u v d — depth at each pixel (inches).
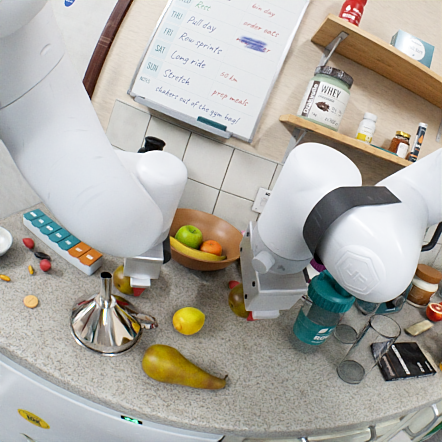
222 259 20.57
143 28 25.91
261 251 8.36
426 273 24.33
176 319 11.01
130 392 5.09
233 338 12.62
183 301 14.29
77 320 6.63
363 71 32.59
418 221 6.54
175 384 6.97
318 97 24.79
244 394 8.02
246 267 9.96
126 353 7.31
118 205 5.64
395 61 26.72
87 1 26.70
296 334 13.65
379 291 5.03
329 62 31.47
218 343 11.61
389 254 5.13
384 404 8.48
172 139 26.94
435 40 35.58
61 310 6.96
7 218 9.09
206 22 27.39
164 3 26.40
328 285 14.55
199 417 5.47
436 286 23.64
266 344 13.07
